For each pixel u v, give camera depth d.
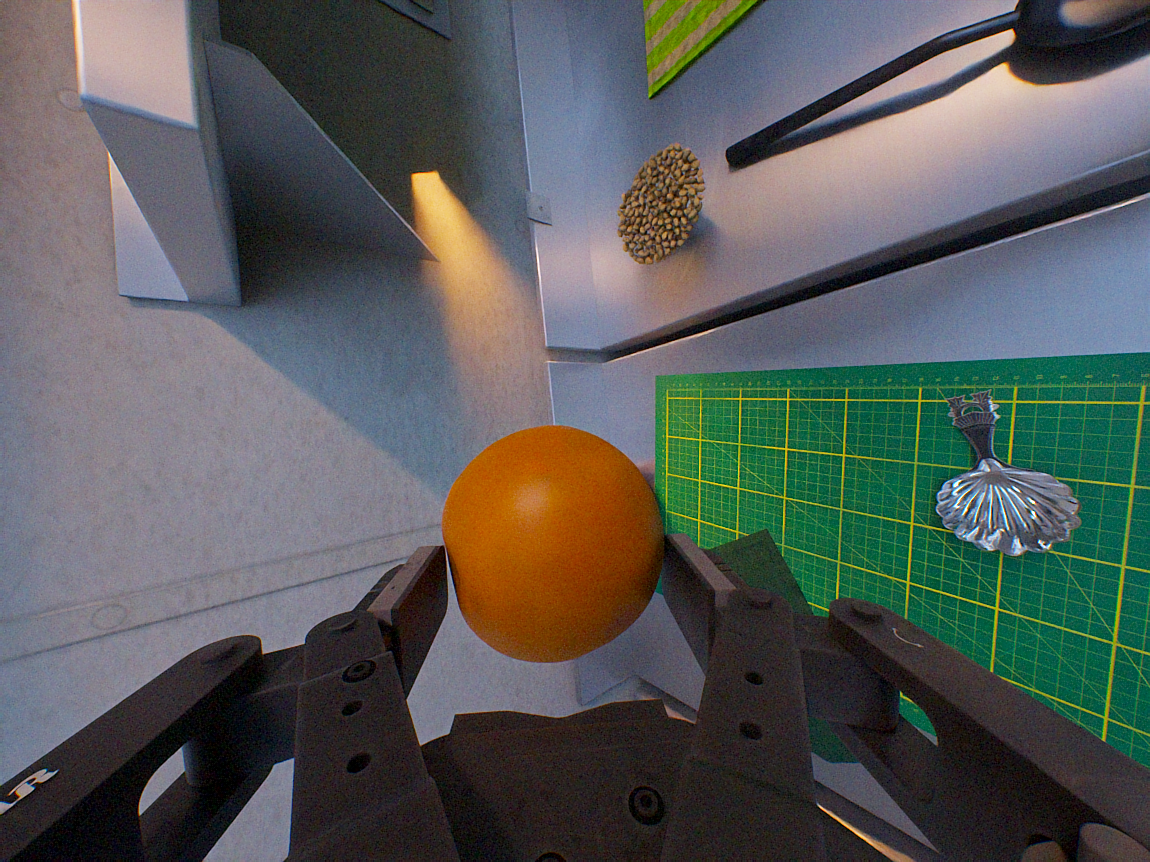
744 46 0.402
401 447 0.435
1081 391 0.247
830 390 0.357
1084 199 0.270
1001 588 0.280
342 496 0.397
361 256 0.426
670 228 0.404
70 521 0.291
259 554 0.354
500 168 0.543
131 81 0.157
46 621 0.280
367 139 0.440
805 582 0.385
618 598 0.097
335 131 0.421
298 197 0.332
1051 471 0.258
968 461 0.289
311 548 0.378
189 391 0.335
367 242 0.413
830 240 0.352
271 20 0.394
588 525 0.094
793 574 0.394
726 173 0.426
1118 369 0.235
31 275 0.289
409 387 0.445
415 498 0.439
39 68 0.299
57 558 0.286
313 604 0.375
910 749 0.068
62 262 0.298
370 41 0.451
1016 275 0.267
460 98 0.515
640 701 0.059
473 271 0.505
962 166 0.284
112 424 0.307
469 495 0.103
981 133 0.275
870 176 0.326
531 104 0.565
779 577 0.404
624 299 0.558
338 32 0.431
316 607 0.376
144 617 0.309
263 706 0.067
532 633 0.095
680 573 0.107
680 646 0.518
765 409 0.406
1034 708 0.053
